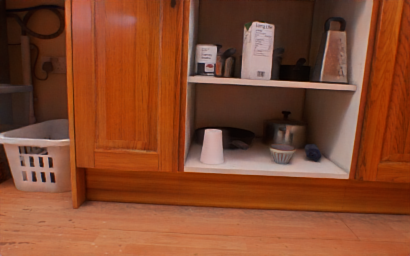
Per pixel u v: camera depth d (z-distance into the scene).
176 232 0.821
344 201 0.986
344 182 0.973
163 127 0.875
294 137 1.215
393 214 0.994
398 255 0.754
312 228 0.879
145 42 0.832
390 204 0.987
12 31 1.407
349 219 0.947
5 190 1.036
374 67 0.839
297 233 0.846
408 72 0.842
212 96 1.399
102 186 0.981
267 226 0.880
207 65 0.926
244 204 0.989
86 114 0.869
